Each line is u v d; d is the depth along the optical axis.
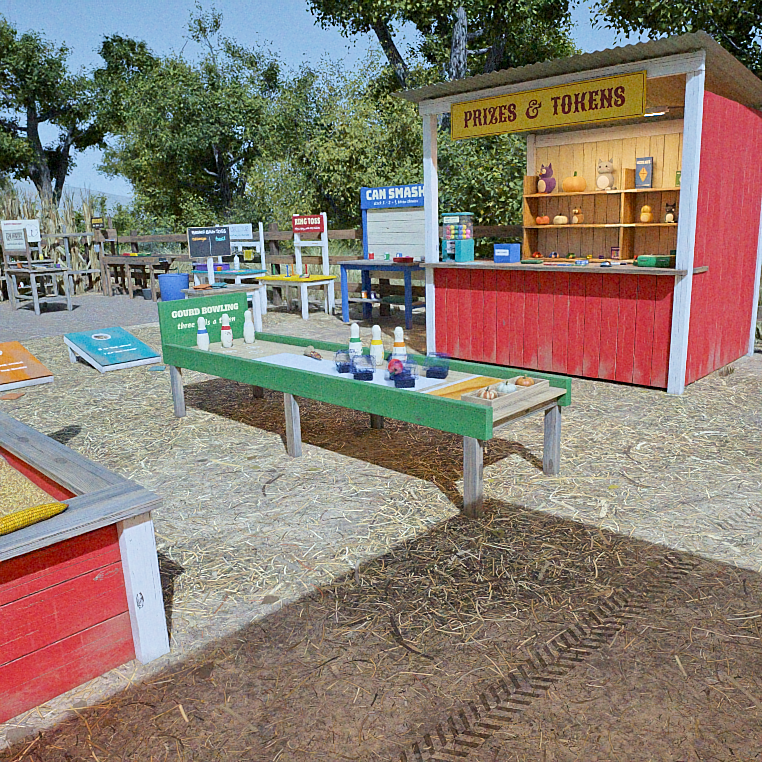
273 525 2.917
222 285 7.030
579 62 4.670
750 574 2.375
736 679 1.835
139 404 5.032
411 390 3.303
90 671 1.920
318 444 3.968
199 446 4.012
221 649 2.059
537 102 5.084
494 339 5.867
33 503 2.250
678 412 4.376
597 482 3.268
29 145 35.343
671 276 4.697
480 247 12.739
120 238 14.445
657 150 6.257
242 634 2.134
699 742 1.617
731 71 4.705
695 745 1.609
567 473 3.398
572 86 4.866
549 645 2.026
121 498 1.899
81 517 1.777
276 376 3.739
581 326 5.261
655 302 4.815
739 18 11.983
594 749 1.613
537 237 7.322
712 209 4.836
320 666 1.966
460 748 1.635
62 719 1.767
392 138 16.725
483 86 5.429
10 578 1.721
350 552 2.654
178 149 22.938
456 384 3.386
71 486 2.020
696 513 2.885
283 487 3.340
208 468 3.637
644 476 3.321
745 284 5.669
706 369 5.221
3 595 1.714
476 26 29.175
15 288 13.046
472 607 2.245
